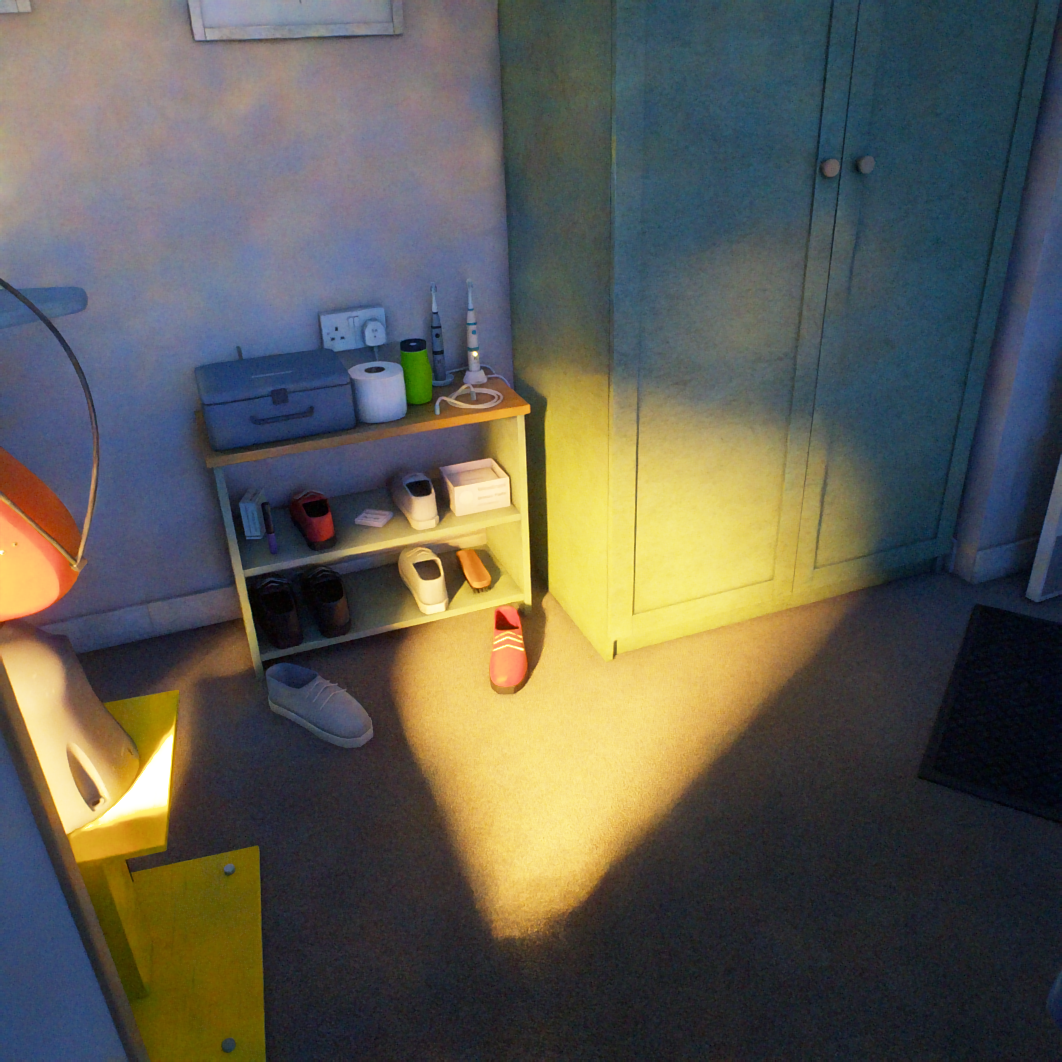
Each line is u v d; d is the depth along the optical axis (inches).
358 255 83.83
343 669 86.34
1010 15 72.01
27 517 40.80
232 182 77.50
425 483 91.21
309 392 76.06
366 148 80.20
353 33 75.49
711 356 75.41
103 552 86.88
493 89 81.94
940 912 61.00
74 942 29.45
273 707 80.85
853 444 85.16
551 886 63.87
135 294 78.45
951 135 74.76
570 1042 53.96
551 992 56.82
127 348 80.04
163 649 89.98
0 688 25.87
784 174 70.77
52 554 42.41
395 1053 53.67
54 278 75.70
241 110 75.47
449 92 80.72
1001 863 64.36
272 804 71.43
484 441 94.19
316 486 91.88
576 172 71.25
